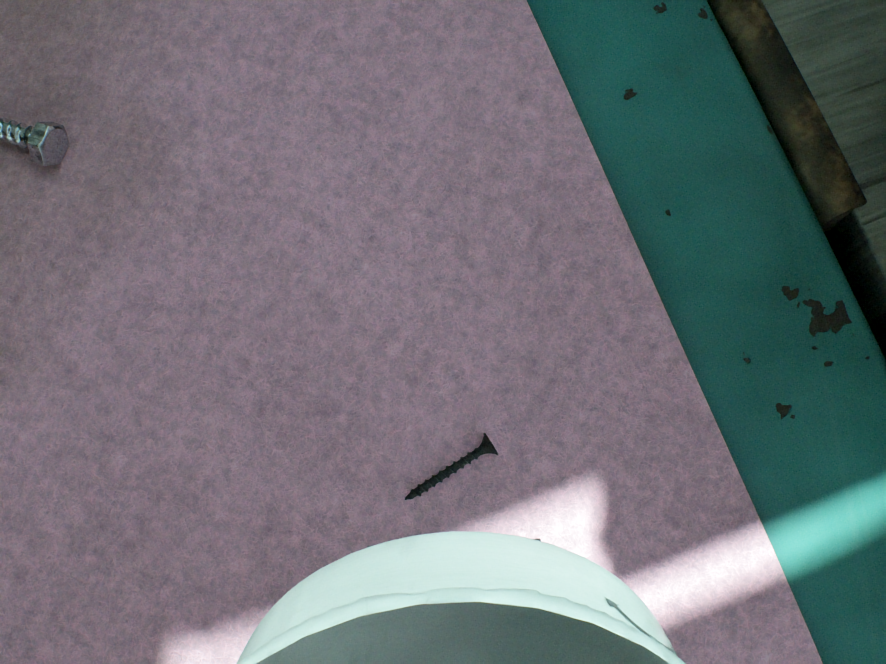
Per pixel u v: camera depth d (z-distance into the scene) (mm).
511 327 261
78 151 273
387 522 251
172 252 266
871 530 253
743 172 274
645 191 273
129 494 253
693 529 250
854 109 277
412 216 268
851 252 281
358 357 260
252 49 279
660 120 277
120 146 273
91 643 245
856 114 276
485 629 82
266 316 262
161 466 254
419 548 132
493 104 275
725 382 262
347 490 253
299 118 274
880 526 253
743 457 257
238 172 271
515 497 252
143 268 265
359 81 277
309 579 136
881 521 254
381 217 268
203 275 265
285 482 253
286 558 249
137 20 281
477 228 267
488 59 278
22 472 254
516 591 91
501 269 265
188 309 263
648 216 271
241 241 267
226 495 252
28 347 261
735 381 262
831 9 283
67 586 248
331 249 266
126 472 254
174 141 273
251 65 278
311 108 275
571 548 249
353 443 255
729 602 246
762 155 275
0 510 252
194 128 274
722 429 259
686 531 250
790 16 283
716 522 250
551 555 134
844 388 261
